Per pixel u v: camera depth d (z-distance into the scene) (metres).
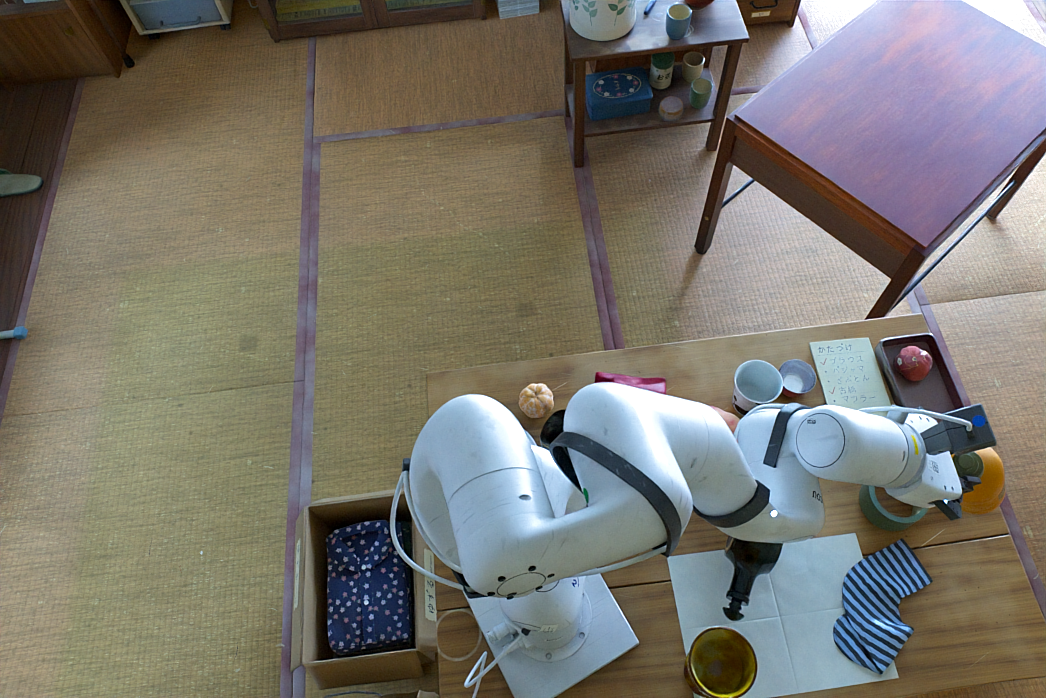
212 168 2.542
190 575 1.902
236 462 2.041
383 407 2.100
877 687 1.098
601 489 0.625
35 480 2.036
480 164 2.508
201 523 1.965
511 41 2.781
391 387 2.129
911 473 0.819
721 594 1.169
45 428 2.108
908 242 1.635
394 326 2.223
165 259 2.369
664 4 2.168
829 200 1.734
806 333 1.378
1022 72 1.853
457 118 2.610
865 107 1.813
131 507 1.992
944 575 1.169
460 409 0.673
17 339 2.249
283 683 1.773
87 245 2.408
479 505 0.616
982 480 0.963
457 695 1.115
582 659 1.116
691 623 1.150
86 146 2.615
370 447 2.046
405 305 2.256
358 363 2.169
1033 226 2.309
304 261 2.345
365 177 2.498
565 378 1.352
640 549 0.634
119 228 2.436
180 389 2.151
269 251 2.369
